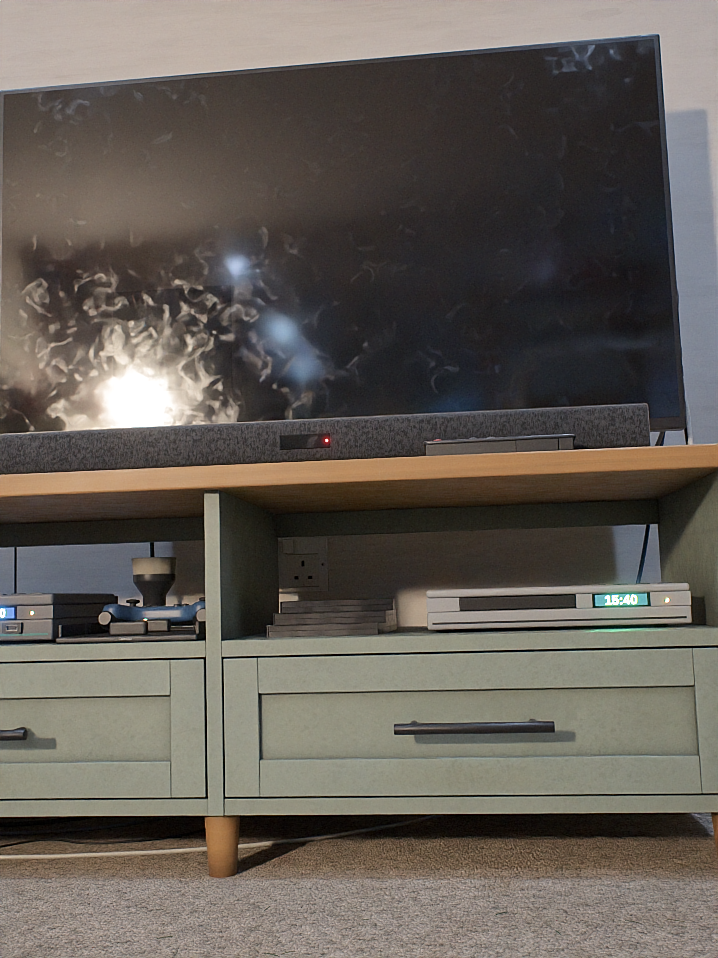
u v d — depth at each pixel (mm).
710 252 1598
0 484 1180
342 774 1118
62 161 1503
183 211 1472
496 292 1407
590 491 1319
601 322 1386
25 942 935
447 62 1454
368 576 1599
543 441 1120
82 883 1128
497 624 1177
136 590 1639
